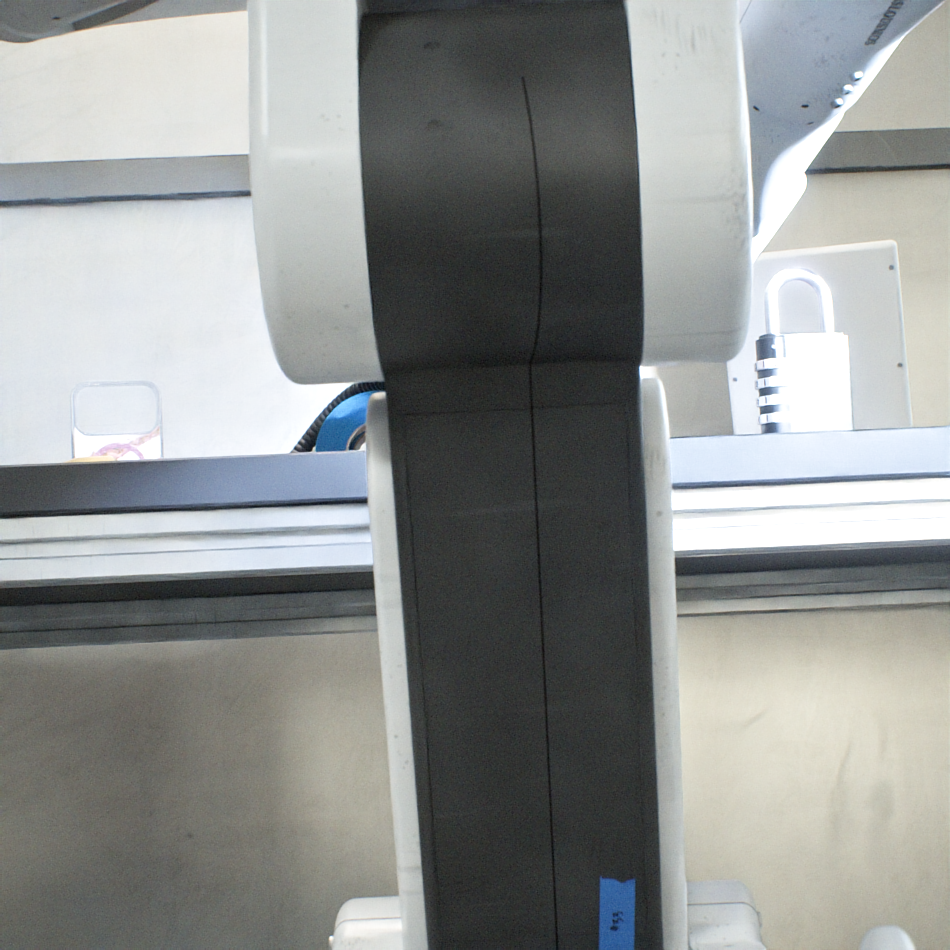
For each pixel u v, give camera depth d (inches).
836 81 44.12
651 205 35.05
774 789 89.18
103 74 91.12
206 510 52.23
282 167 35.10
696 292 35.74
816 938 88.61
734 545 53.00
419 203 35.11
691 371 90.88
